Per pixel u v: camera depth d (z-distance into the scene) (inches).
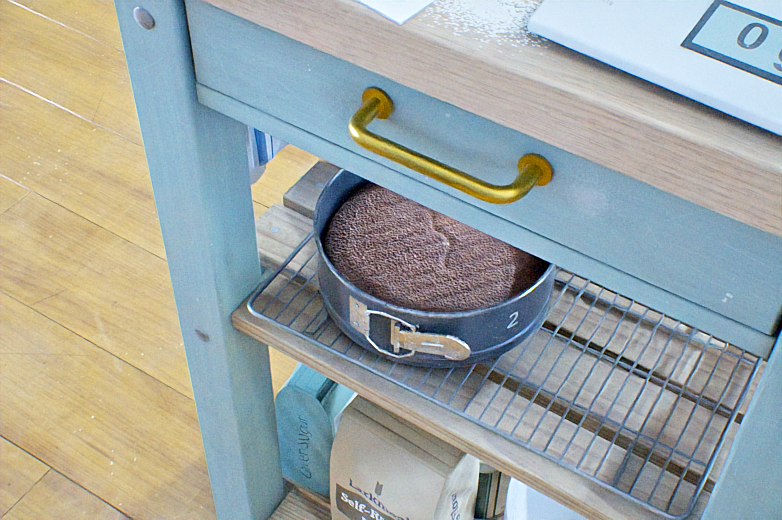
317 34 24.45
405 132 27.01
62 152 72.94
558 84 21.61
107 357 61.45
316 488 49.77
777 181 20.18
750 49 20.92
